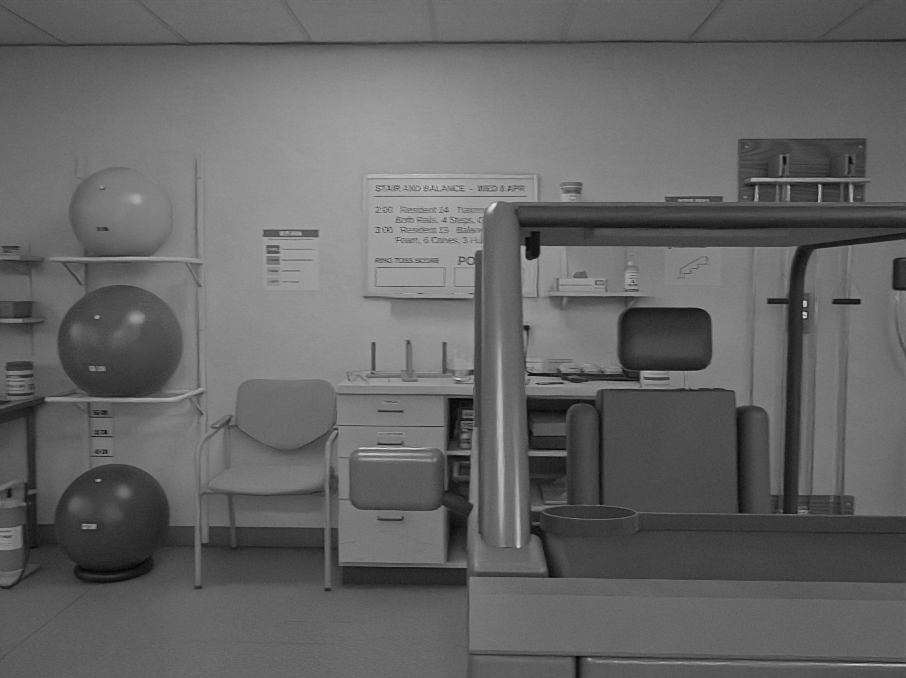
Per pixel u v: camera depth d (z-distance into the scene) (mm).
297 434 4107
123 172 3853
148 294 3933
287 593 3644
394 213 4166
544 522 1232
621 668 914
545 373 4078
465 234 4160
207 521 4281
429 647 3106
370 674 2889
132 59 4175
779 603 957
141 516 3750
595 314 4175
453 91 4133
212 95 4172
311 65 4148
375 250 4180
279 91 4160
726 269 4141
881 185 4093
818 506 4175
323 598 3587
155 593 3637
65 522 3695
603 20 3759
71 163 4216
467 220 4156
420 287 4183
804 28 3863
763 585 1005
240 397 4110
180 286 4235
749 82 4084
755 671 909
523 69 4115
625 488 2197
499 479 1178
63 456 4308
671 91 4098
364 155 4166
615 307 4170
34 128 4211
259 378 4250
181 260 3896
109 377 3756
